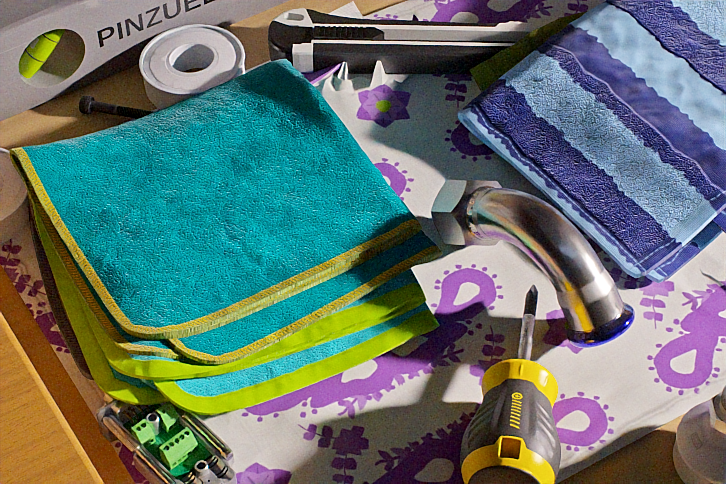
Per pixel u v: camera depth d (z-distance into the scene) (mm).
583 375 734
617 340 745
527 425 674
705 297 759
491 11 877
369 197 766
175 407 715
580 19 829
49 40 826
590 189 780
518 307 758
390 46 840
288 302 735
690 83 797
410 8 879
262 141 788
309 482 703
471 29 847
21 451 655
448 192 764
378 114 832
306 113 792
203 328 723
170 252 748
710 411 686
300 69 848
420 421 721
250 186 772
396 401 727
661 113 787
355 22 851
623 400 726
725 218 762
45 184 769
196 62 853
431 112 833
